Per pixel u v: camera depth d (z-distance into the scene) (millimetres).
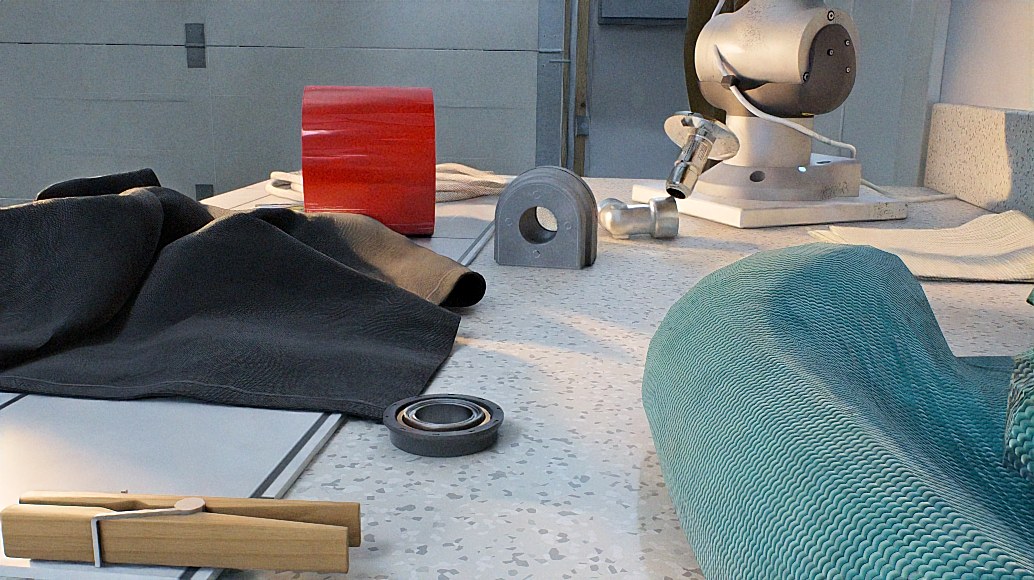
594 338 375
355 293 373
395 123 536
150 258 372
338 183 532
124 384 300
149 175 452
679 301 256
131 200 372
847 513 134
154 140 3242
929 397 203
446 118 3121
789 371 181
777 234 627
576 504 231
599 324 396
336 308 367
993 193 742
